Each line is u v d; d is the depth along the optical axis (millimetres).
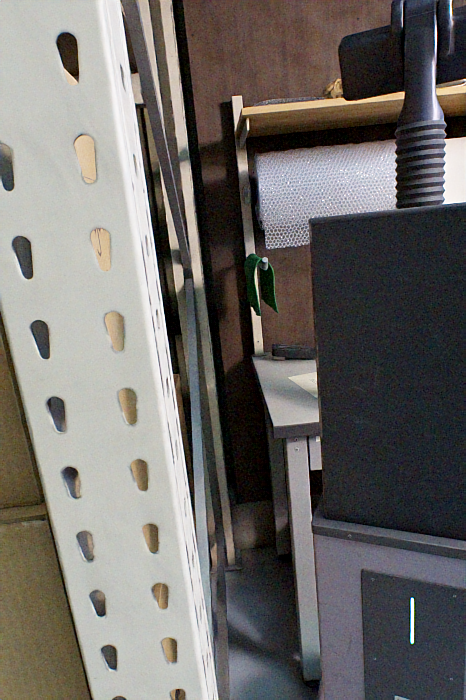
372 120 1325
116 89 253
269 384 1279
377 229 506
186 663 354
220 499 1660
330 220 522
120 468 309
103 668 352
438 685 621
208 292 1711
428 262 495
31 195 262
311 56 1380
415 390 539
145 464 849
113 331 690
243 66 1379
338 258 531
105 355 288
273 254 1526
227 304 1563
